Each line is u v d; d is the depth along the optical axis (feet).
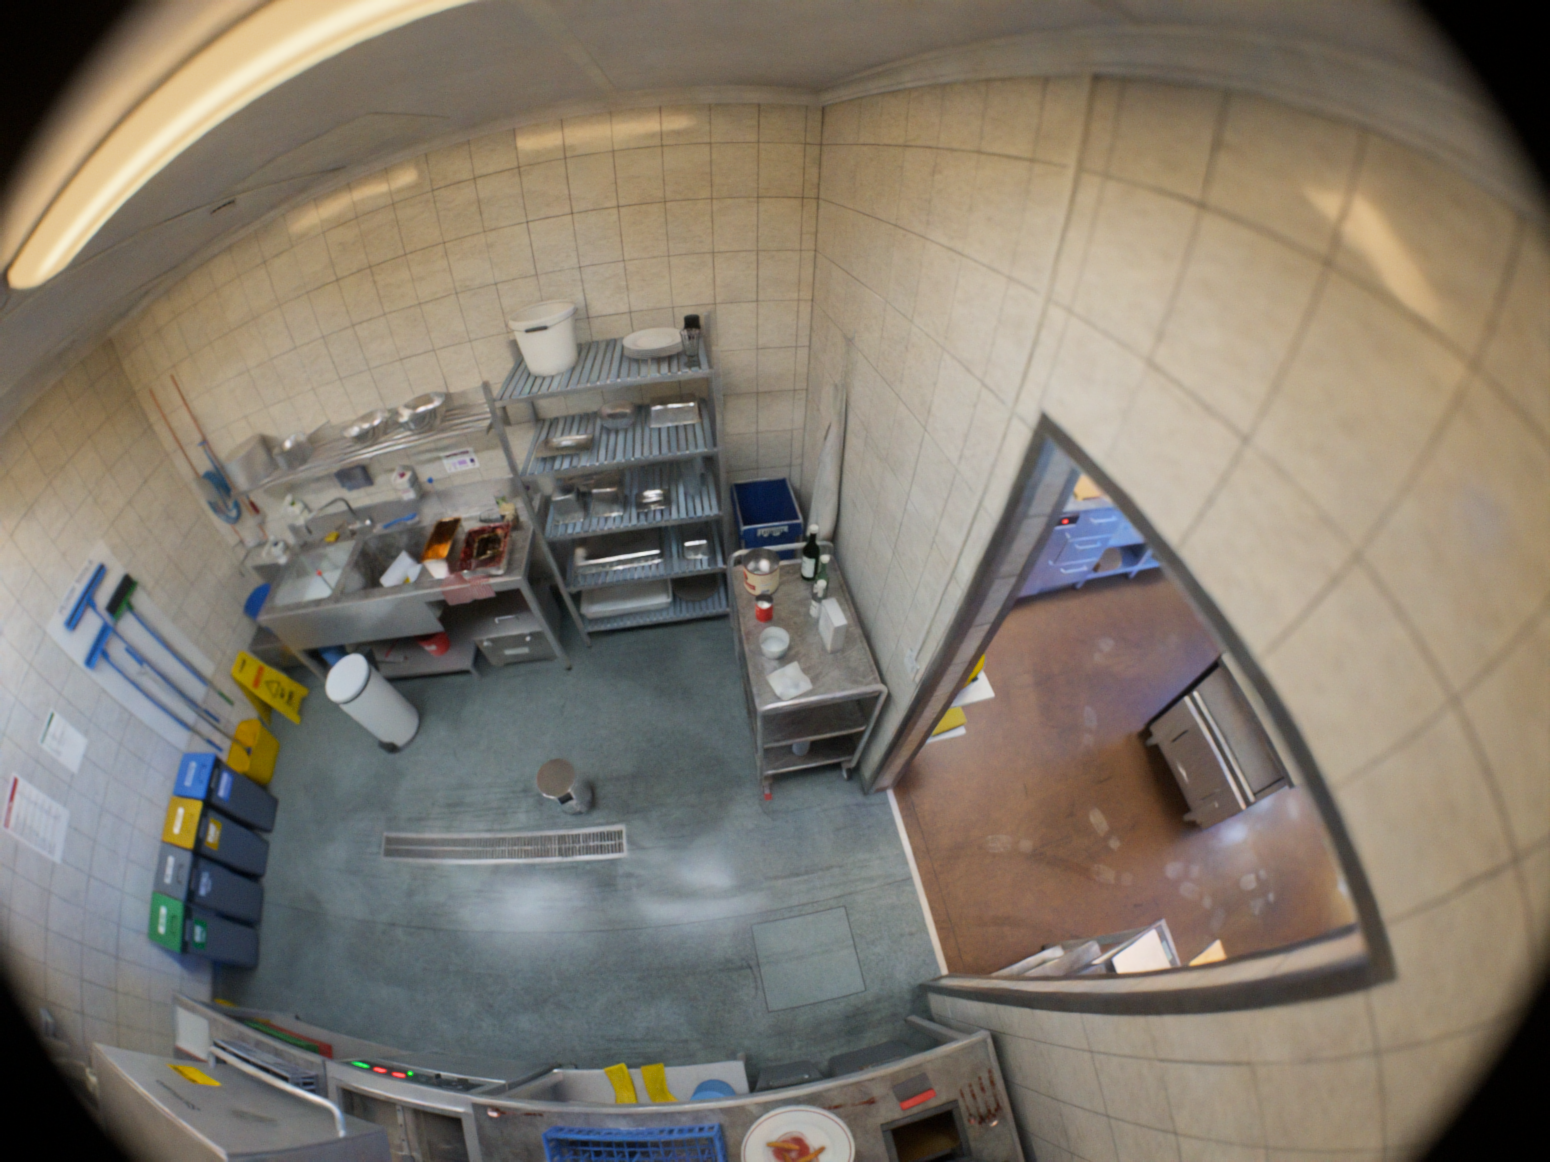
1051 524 3.360
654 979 5.720
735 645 8.939
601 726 8.566
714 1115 2.823
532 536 7.836
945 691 5.186
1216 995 1.306
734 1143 2.622
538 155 4.556
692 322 6.446
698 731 8.598
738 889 6.756
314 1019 3.918
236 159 1.238
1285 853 6.037
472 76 2.042
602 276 6.106
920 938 6.193
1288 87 0.506
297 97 0.995
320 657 9.034
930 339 3.872
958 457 3.818
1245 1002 1.114
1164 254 1.507
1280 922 5.086
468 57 1.615
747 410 8.354
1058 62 1.452
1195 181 1.174
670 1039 5.102
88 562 3.022
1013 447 3.068
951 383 3.699
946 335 3.607
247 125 0.912
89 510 3.022
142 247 1.290
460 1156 2.140
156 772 4.063
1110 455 2.213
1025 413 2.866
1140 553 11.036
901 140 3.352
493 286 5.749
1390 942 0.522
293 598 7.230
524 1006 5.155
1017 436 3.000
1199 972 1.702
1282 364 1.129
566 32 1.630
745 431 8.671
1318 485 1.091
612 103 4.245
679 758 8.231
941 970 5.816
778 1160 2.456
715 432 8.380
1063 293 2.242
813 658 6.322
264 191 2.489
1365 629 0.933
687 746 8.392
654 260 6.109
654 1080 4.248
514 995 5.247
